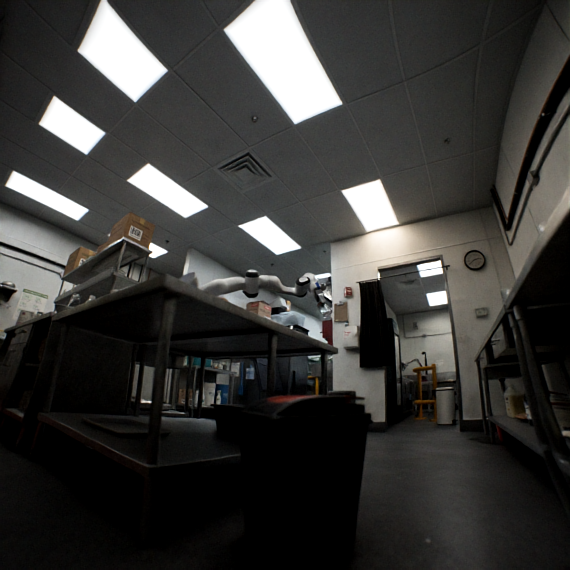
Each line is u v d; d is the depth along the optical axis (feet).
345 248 16.013
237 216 14.676
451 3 5.590
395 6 5.627
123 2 5.776
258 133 9.622
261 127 9.358
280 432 2.466
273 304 22.255
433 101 7.685
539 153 6.364
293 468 2.431
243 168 11.202
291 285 23.391
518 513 3.204
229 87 7.805
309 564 2.166
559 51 5.322
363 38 6.236
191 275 3.751
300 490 2.453
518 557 2.446
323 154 10.461
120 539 2.361
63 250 15.525
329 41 6.369
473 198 11.782
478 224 12.173
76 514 2.735
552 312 3.747
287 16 5.869
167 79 7.429
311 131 9.435
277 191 12.725
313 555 2.296
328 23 5.979
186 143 10.011
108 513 2.791
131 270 19.866
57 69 7.106
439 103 7.717
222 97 8.152
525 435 4.032
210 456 3.299
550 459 3.091
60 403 5.351
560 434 2.818
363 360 13.208
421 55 6.484
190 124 9.158
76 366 5.830
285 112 8.681
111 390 6.474
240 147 10.276
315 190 12.530
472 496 3.614
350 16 5.822
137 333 6.197
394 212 13.552
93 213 14.195
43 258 14.283
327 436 2.765
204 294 3.408
